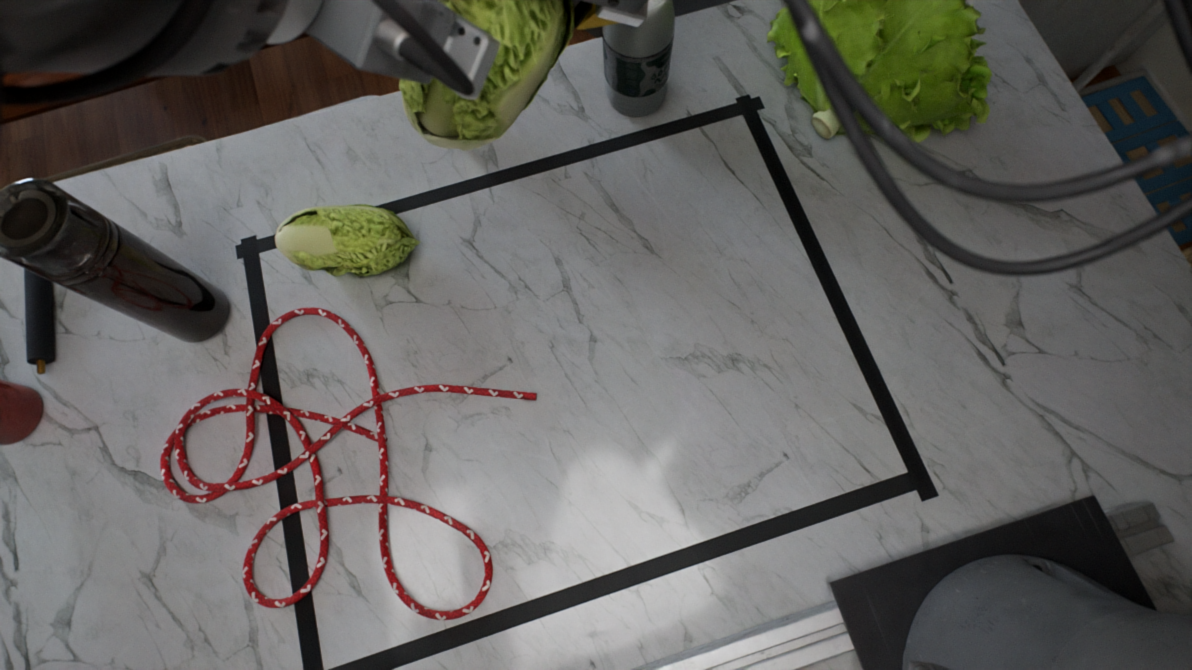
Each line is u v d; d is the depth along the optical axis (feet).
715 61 2.973
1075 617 1.666
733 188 2.766
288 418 2.454
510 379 2.529
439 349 2.575
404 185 2.812
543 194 2.781
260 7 0.746
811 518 2.339
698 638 2.227
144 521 2.398
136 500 2.422
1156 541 2.164
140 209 2.808
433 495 2.399
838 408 2.461
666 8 2.384
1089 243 2.644
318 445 2.412
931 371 2.496
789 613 2.244
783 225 2.706
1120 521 2.186
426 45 0.715
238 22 0.717
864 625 2.089
